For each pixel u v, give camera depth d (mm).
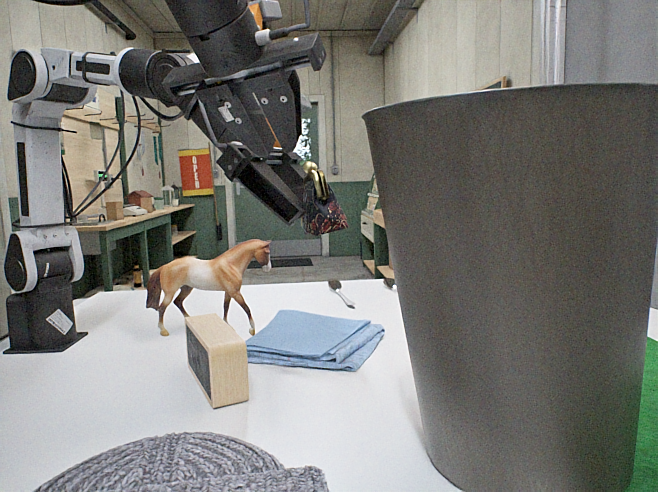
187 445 421
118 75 612
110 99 4785
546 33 1148
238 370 555
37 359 728
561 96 297
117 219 3791
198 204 6784
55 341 769
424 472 424
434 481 411
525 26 2658
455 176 317
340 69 6682
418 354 393
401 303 403
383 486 406
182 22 387
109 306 1030
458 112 305
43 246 756
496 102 298
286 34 402
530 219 313
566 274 322
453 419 378
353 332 731
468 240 326
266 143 488
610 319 338
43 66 666
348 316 903
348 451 460
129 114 5257
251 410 547
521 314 329
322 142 6776
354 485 409
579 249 320
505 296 328
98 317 947
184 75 447
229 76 433
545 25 1160
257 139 479
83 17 4303
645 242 348
